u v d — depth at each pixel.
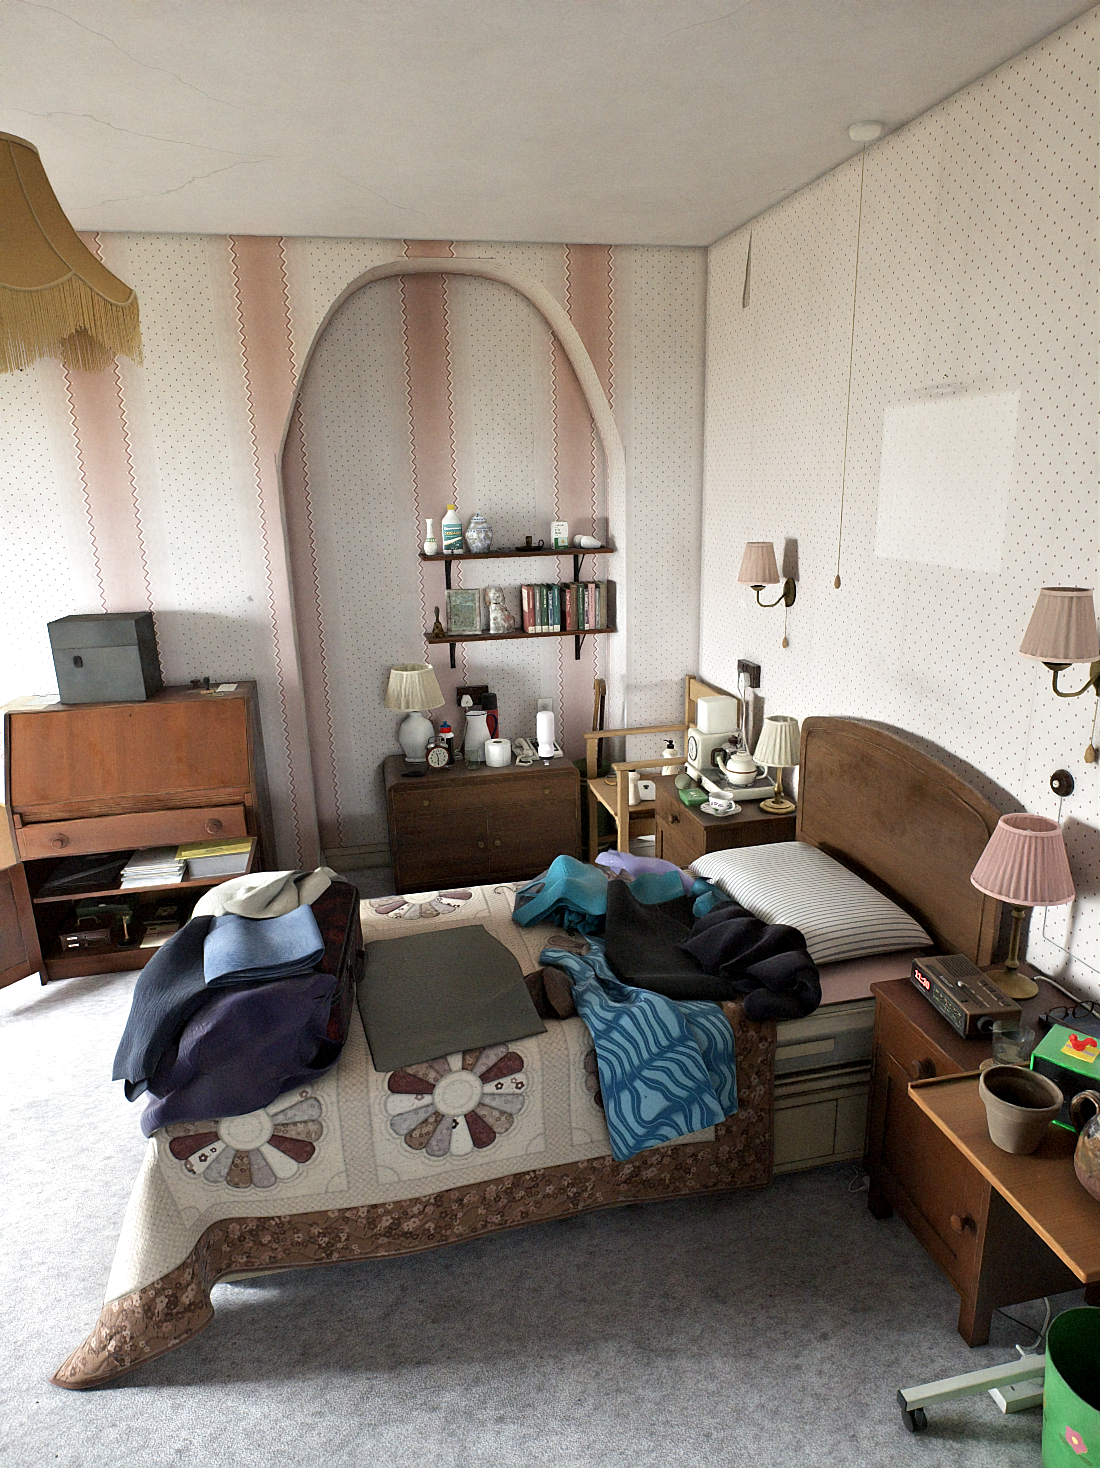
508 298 3.831
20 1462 1.745
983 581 2.258
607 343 3.687
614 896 2.574
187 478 3.484
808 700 3.184
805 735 3.038
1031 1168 1.387
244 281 3.351
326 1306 2.057
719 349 3.654
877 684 2.755
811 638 3.125
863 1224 2.241
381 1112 1.985
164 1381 1.895
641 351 3.724
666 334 3.728
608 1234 2.232
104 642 3.352
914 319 2.434
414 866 3.961
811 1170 2.417
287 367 3.457
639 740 4.183
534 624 4.045
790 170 2.748
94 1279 2.143
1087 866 2.009
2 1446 1.775
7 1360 1.950
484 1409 1.822
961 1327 1.943
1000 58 2.021
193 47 1.872
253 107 2.181
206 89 2.074
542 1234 2.237
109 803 3.302
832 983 2.316
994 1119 1.414
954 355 2.292
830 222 2.790
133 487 3.452
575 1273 2.125
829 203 2.787
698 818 3.169
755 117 2.325
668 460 3.868
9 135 1.385
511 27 1.823
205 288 3.330
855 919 2.405
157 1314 1.864
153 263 3.274
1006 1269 1.858
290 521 3.878
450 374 3.861
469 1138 2.054
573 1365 1.907
